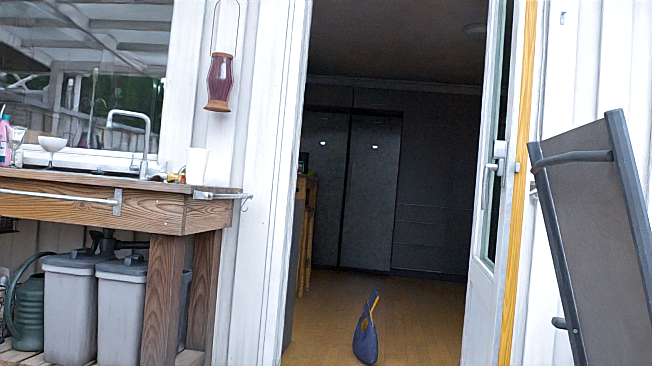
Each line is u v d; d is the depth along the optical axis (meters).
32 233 2.364
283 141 2.242
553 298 2.087
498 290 1.299
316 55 5.858
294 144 2.295
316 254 6.102
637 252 0.739
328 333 3.359
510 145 1.308
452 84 6.582
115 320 1.755
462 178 5.988
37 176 1.713
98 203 1.653
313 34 5.075
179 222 1.679
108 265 1.766
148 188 1.665
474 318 1.857
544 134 2.114
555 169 1.100
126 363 1.752
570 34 2.115
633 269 0.811
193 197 1.675
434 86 6.637
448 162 6.013
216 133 2.276
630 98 2.099
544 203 1.178
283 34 2.256
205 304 2.110
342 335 3.340
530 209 2.132
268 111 2.252
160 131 2.330
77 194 1.724
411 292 5.114
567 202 1.059
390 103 6.114
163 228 1.684
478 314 1.750
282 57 2.253
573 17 2.116
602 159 0.772
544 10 2.144
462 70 5.929
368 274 6.057
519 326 2.120
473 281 1.899
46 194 1.672
